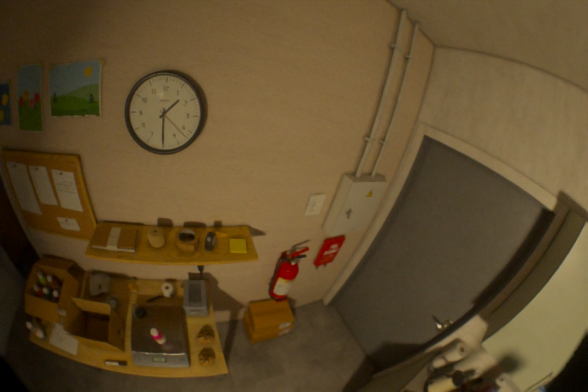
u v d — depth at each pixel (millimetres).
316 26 671
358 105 917
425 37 891
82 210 560
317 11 641
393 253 1330
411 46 843
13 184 290
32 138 340
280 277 1089
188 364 512
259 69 677
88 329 388
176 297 865
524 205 494
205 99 650
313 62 739
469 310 630
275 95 745
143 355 441
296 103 793
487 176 744
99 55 408
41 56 253
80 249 623
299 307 1783
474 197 814
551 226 274
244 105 717
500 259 565
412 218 1227
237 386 848
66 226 532
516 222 525
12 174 279
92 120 486
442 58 917
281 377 1005
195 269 964
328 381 987
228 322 1440
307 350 1304
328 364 1164
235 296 1266
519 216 514
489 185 727
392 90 963
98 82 444
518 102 493
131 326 540
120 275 798
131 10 393
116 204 652
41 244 459
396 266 1277
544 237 301
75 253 612
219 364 582
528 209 465
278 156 872
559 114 254
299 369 1101
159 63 527
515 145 533
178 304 828
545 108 336
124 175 627
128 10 387
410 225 1234
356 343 1392
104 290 649
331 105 860
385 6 717
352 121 946
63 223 519
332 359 1218
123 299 684
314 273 1511
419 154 1156
